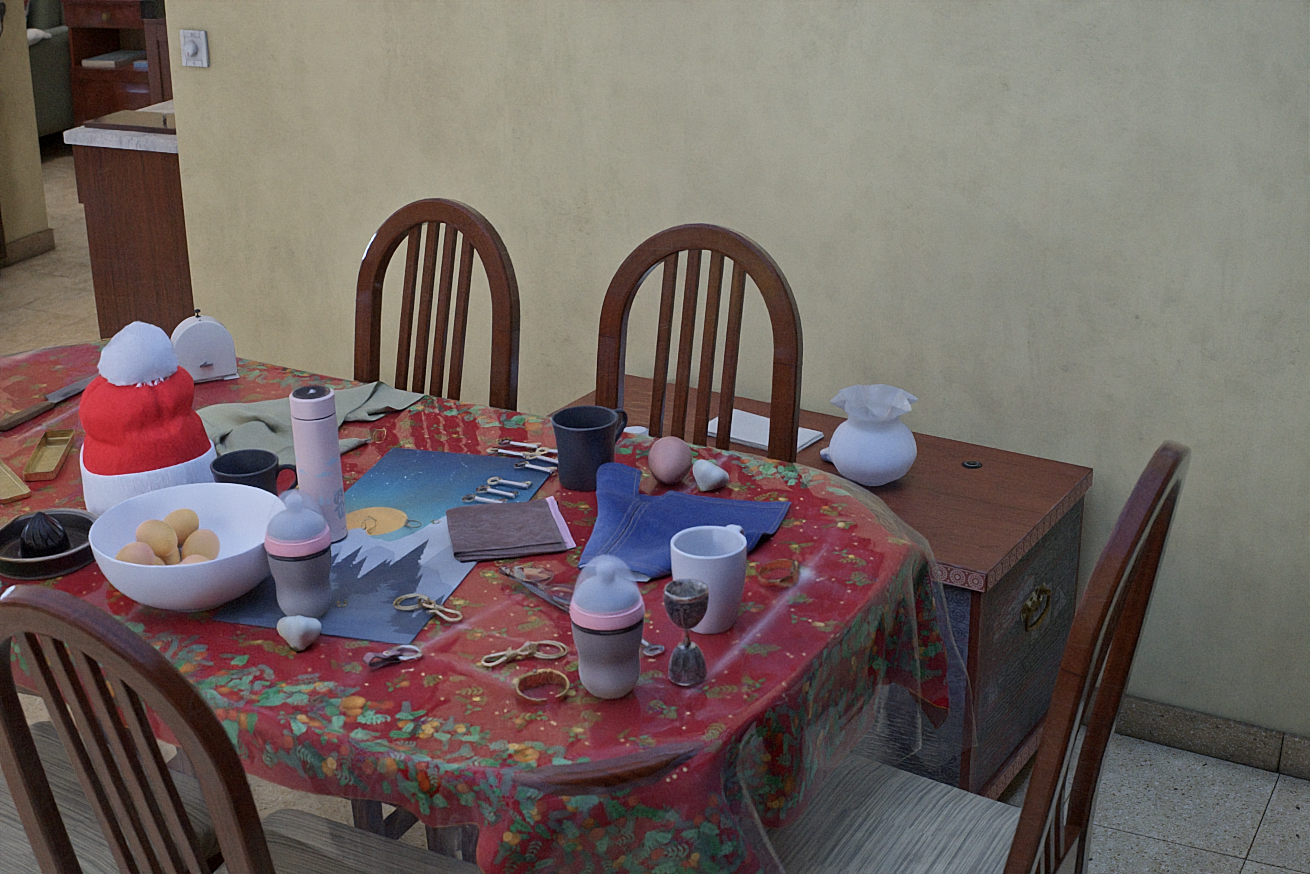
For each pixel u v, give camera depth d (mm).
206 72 3882
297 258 3917
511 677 1917
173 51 3917
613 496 2263
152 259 4280
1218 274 2827
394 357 3858
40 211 6433
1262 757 3053
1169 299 2888
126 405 2248
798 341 2518
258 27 3755
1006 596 2775
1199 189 2797
